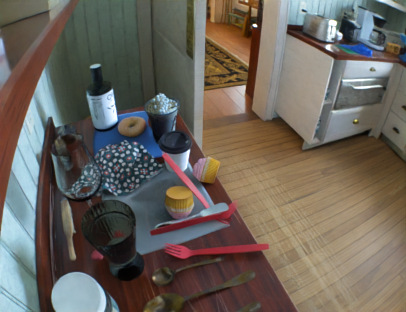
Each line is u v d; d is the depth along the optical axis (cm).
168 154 63.3
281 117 242.4
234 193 185.6
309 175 200.3
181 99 129.7
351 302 121.1
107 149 73.4
